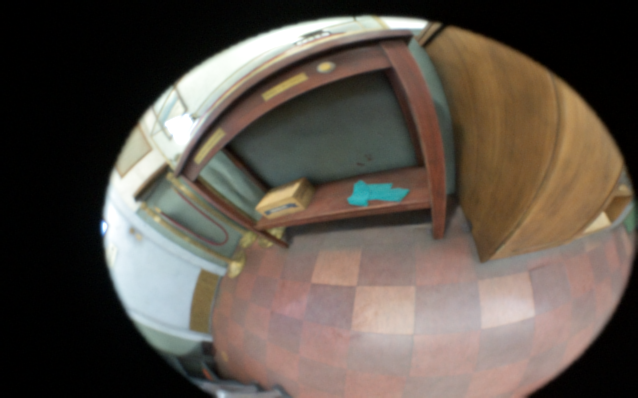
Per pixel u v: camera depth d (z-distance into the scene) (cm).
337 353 40.2
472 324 35.8
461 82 17.0
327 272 68.5
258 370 31.8
